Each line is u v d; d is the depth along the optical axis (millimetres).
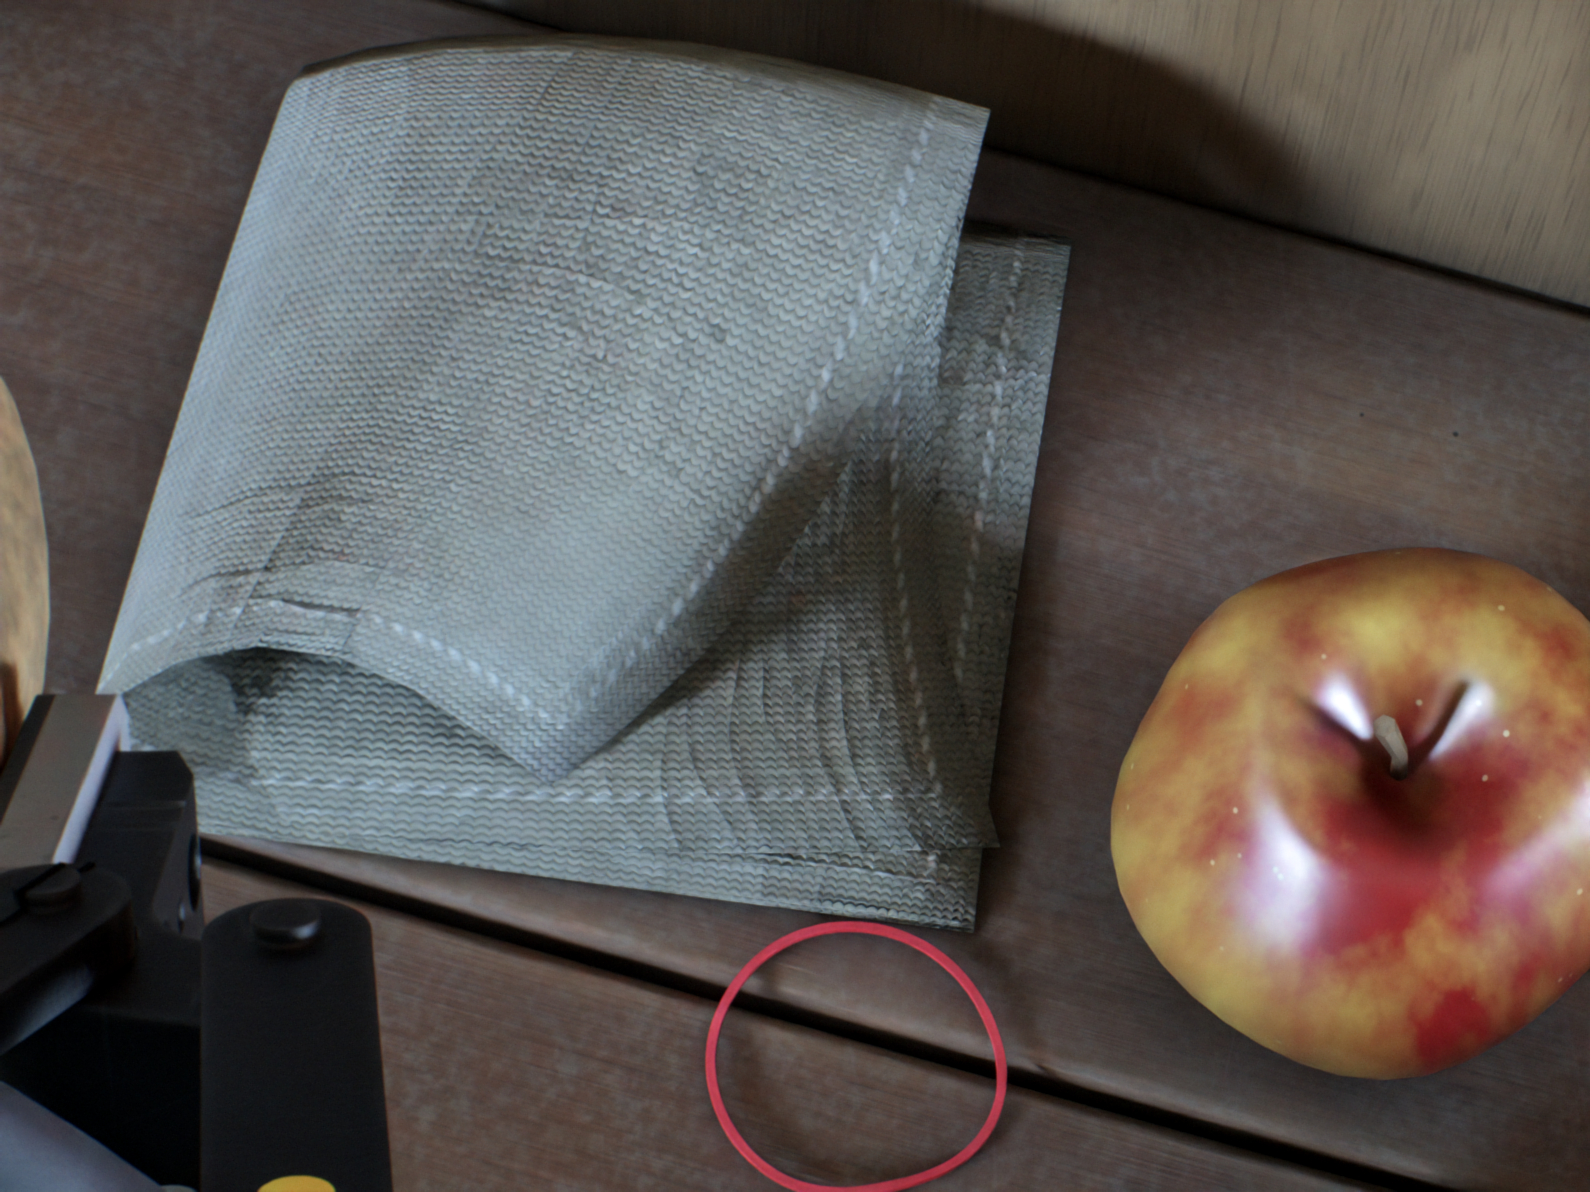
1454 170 605
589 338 546
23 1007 278
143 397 586
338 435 534
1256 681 526
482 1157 545
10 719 331
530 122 563
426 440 534
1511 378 620
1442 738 533
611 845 562
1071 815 578
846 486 581
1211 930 532
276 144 585
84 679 566
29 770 312
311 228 565
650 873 563
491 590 533
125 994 286
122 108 607
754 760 568
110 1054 286
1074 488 601
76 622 570
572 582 541
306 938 284
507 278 548
